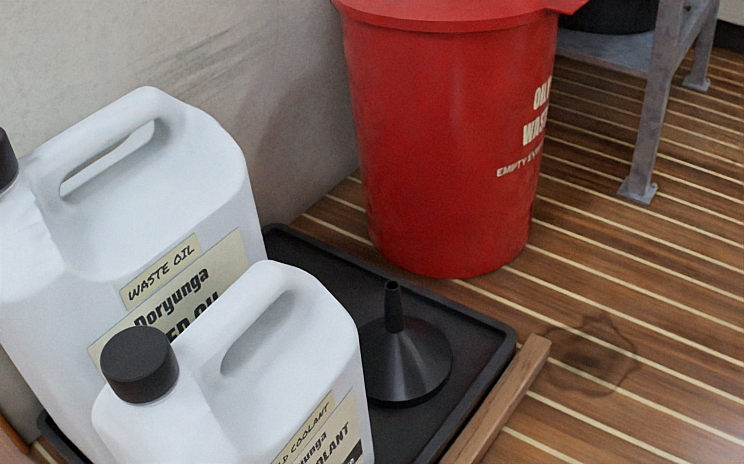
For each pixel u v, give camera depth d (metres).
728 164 1.009
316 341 0.460
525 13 0.606
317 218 0.960
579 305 0.792
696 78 1.215
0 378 0.607
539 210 0.943
